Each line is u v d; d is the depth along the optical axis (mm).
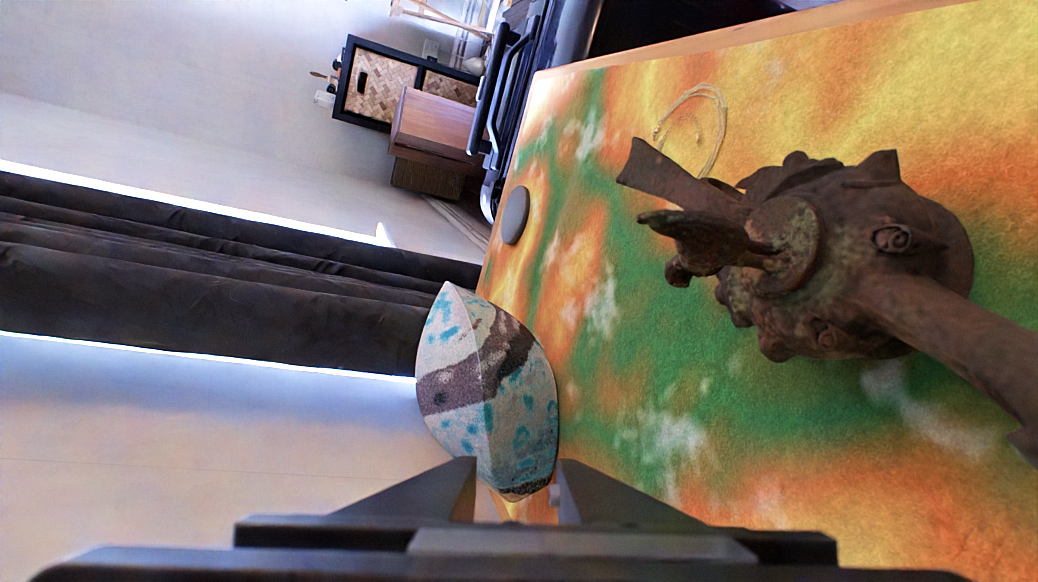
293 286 592
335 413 600
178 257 557
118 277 483
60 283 470
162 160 1953
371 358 585
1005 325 117
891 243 136
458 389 325
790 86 224
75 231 561
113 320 495
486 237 2135
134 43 2744
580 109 412
